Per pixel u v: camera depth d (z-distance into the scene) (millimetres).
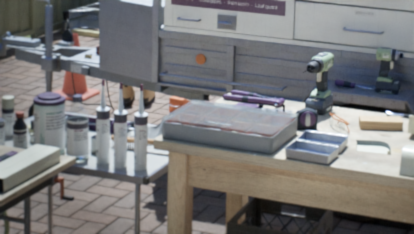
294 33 5433
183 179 3659
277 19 5430
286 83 5491
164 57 5730
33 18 9055
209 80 5577
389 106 5053
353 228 5176
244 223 4089
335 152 3500
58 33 9438
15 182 3369
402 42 5214
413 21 5178
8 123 4188
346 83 5207
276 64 5495
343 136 3659
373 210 3449
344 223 5237
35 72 8018
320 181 3499
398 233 5136
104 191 5561
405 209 3409
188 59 5680
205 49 5634
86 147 3940
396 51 5113
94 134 4267
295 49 5421
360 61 5336
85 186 5625
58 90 7434
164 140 3644
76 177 5760
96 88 7617
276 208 4194
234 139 3566
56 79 7833
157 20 5678
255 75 5547
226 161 3612
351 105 5238
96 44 9042
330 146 3544
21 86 7595
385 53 5110
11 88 7534
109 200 5435
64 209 5290
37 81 7754
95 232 5016
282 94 5517
